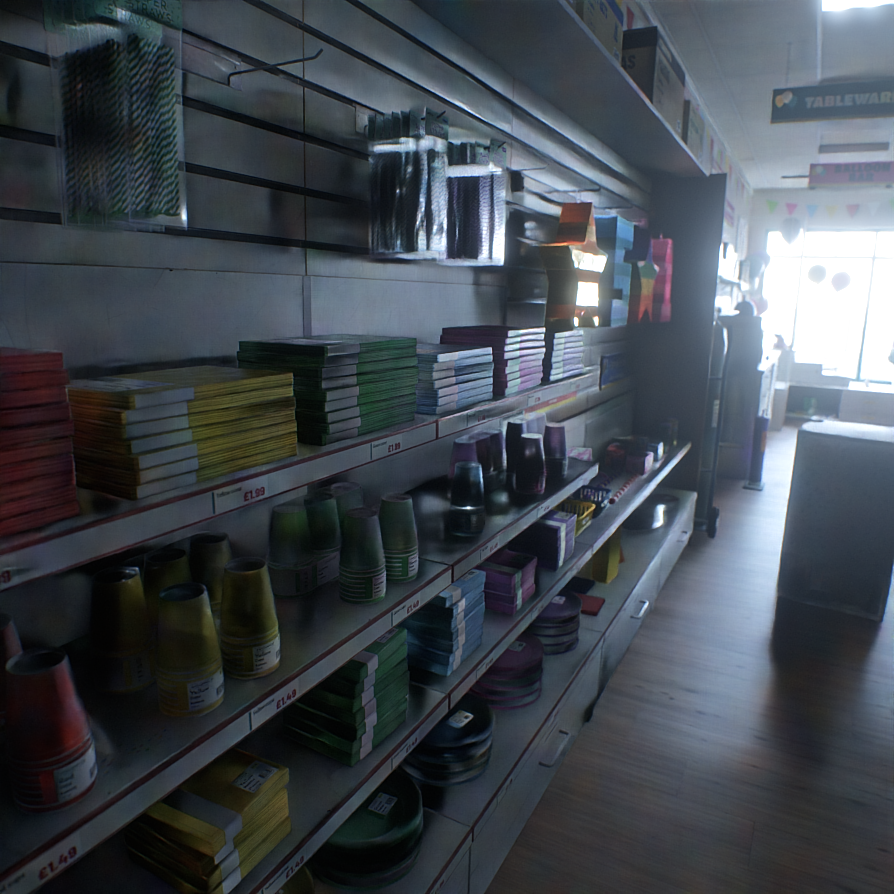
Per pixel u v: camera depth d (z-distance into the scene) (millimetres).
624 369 3673
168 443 762
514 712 1800
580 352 2048
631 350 3762
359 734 1123
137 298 1009
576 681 1992
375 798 1311
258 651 887
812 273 8031
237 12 1099
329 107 1332
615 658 2477
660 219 3765
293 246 1294
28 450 617
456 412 1337
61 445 645
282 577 1124
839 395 8687
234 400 842
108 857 927
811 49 3887
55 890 868
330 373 1012
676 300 3805
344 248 1454
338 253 1417
